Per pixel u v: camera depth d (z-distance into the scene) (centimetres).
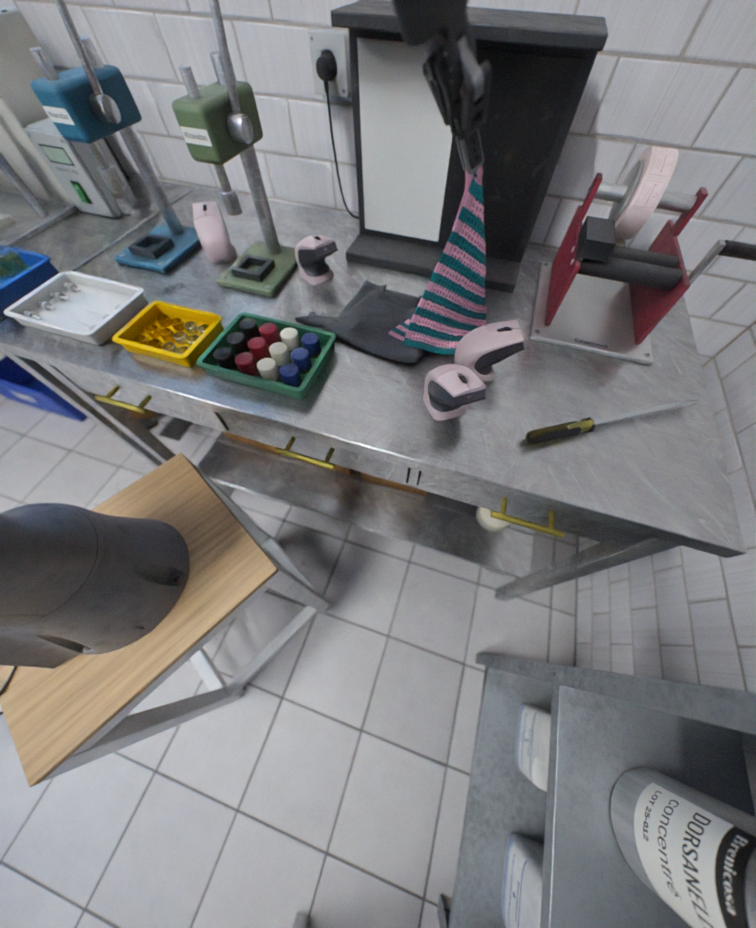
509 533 110.8
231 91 48.2
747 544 67.1
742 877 33.3
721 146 59.4
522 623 119.5
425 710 105.9
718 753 55.3
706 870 36.3
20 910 83.4
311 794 95.4
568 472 48.0
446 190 65.7
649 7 50.3
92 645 48.5
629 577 99.1
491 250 72.4
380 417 52.6
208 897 85.1
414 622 119.0
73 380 71.0
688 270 76.3
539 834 82.3
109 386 67.7
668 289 54.0
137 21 69.5
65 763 46.5
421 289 70.6
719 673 65.3
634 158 64.0
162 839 90.2
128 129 61.9
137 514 63.1
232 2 63.0
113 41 73.5
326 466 57.6
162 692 107.1
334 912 84.3
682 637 75.6
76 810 92.8
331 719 104.4
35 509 39.9
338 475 120.9
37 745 45.6
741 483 72.2
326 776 97.4
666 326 65.8
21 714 47.3
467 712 105.9
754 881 32.4
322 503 115.1
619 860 48.8
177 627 53.4
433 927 83.3
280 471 121.3
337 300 68.1
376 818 93.1
